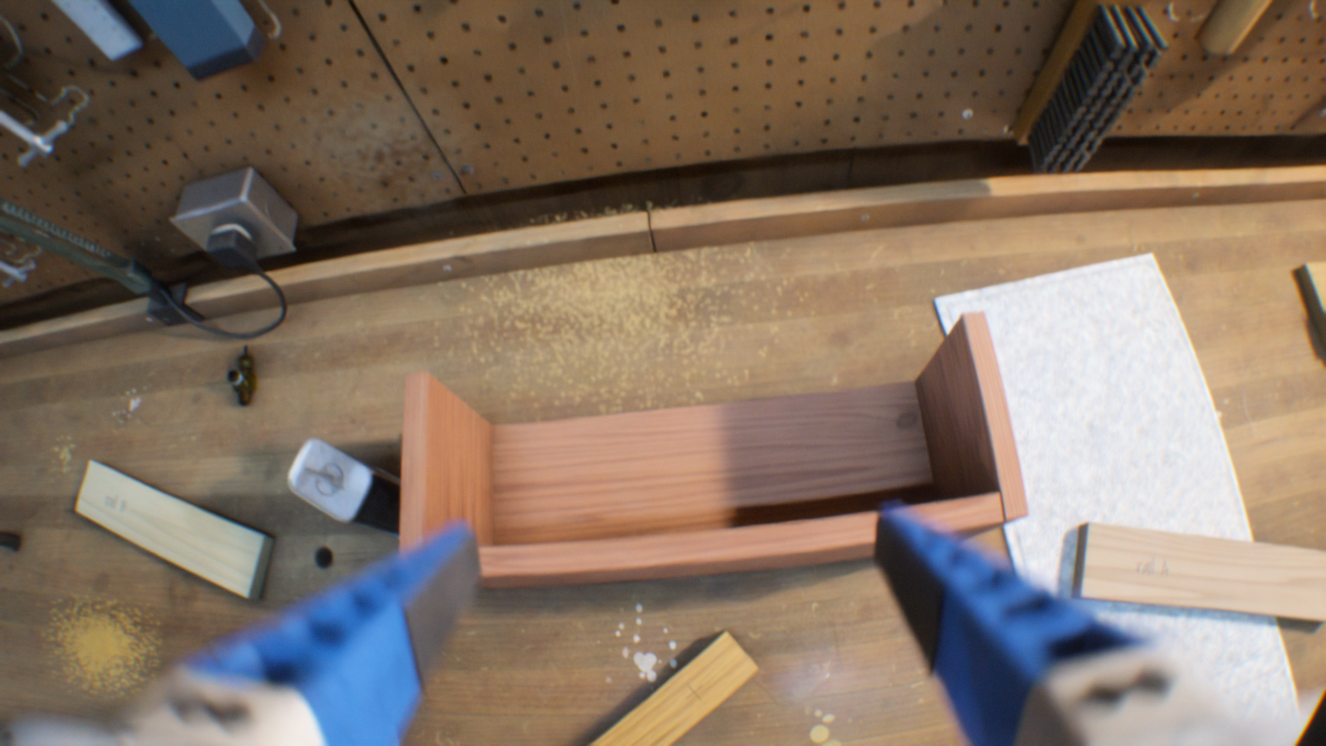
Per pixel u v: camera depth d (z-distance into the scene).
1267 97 0.472
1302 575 0.425
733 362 0.605
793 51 0.465
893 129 0.550
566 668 0.526
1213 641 0.439
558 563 0.405
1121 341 0.554
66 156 0.464
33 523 0.641
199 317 0.691
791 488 0.540
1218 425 0.507
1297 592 0.421
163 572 0.598
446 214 0.671
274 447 0.634
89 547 0.619
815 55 0.469
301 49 0.419
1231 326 0.543
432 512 0.440
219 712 0.058
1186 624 0.450
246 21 0.367
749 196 0.680
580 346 0.630
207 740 0.054
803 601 0.522
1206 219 0.589
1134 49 0.357
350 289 0.675
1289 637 0.427
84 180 0.498
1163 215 0.598
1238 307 0.548
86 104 0.417
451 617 0.109
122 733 0.054
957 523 0.381
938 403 0.497
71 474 0.659
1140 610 0.464
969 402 0.430
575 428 0.583
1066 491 0.515
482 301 0.662
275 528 0.602
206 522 0.592
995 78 0.486
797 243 0.640
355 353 0.660
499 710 0.518
